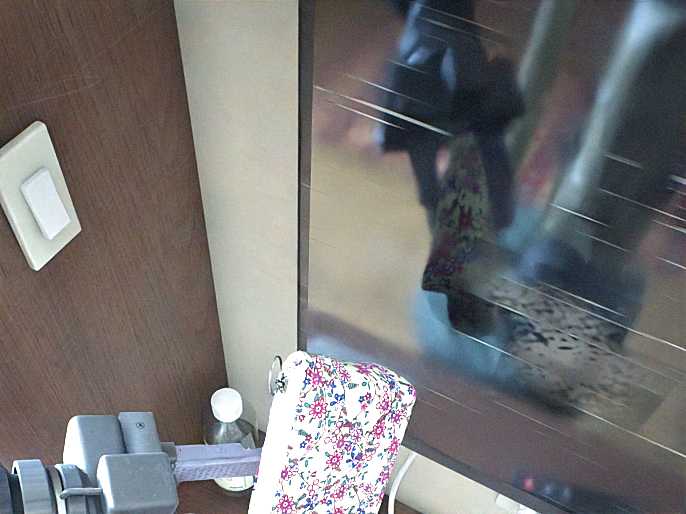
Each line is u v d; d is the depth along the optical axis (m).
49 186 0.425
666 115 0.275
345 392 0.376
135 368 0.639
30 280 0.466
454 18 0.287
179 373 0.722
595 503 0.498
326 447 0.391
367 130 0.352
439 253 0.391
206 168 0.573
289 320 0.681
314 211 0.415
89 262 0.511
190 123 0.541
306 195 0.409
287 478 0.387
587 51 0.271
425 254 0.397
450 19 0.288
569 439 0.458
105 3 0.413
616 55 0.267
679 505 0.453
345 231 0.415
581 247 0.341
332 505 0.424
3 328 0.464
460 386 0.474
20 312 0.471
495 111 0.309
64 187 0.443
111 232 0.517
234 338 0.760
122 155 0.489
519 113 0.304
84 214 0.482
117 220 0.517
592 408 0.424
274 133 0.507
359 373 0.385
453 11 0.285
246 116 0.508
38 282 0.473
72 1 0.392
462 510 0.797
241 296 0.691
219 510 0.847
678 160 0.285
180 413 0.769
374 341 0.484
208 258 0.664
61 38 0.397
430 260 0.398
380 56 0.317
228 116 0.517
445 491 0.783
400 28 0.302
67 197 0.450
